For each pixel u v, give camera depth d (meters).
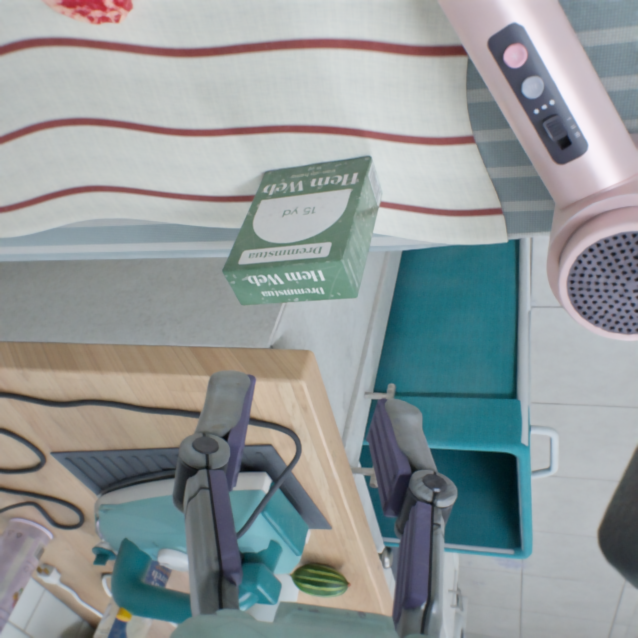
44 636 1.174
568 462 2.106
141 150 0.411
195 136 0.395
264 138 0.385
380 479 0.174
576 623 3.014
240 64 0.354
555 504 2.308
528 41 0.261
